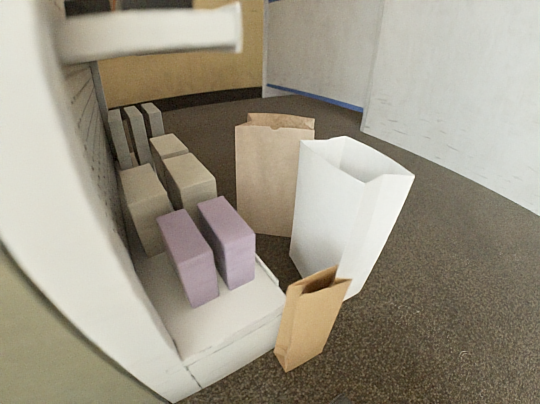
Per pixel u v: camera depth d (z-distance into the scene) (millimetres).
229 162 930
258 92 1989
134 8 110
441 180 832
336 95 1396
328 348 351
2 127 66
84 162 109
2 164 71
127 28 97
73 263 108
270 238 579
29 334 106
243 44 1706
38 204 86
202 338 244
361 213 297
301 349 293
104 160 387
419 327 364
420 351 326
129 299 141
